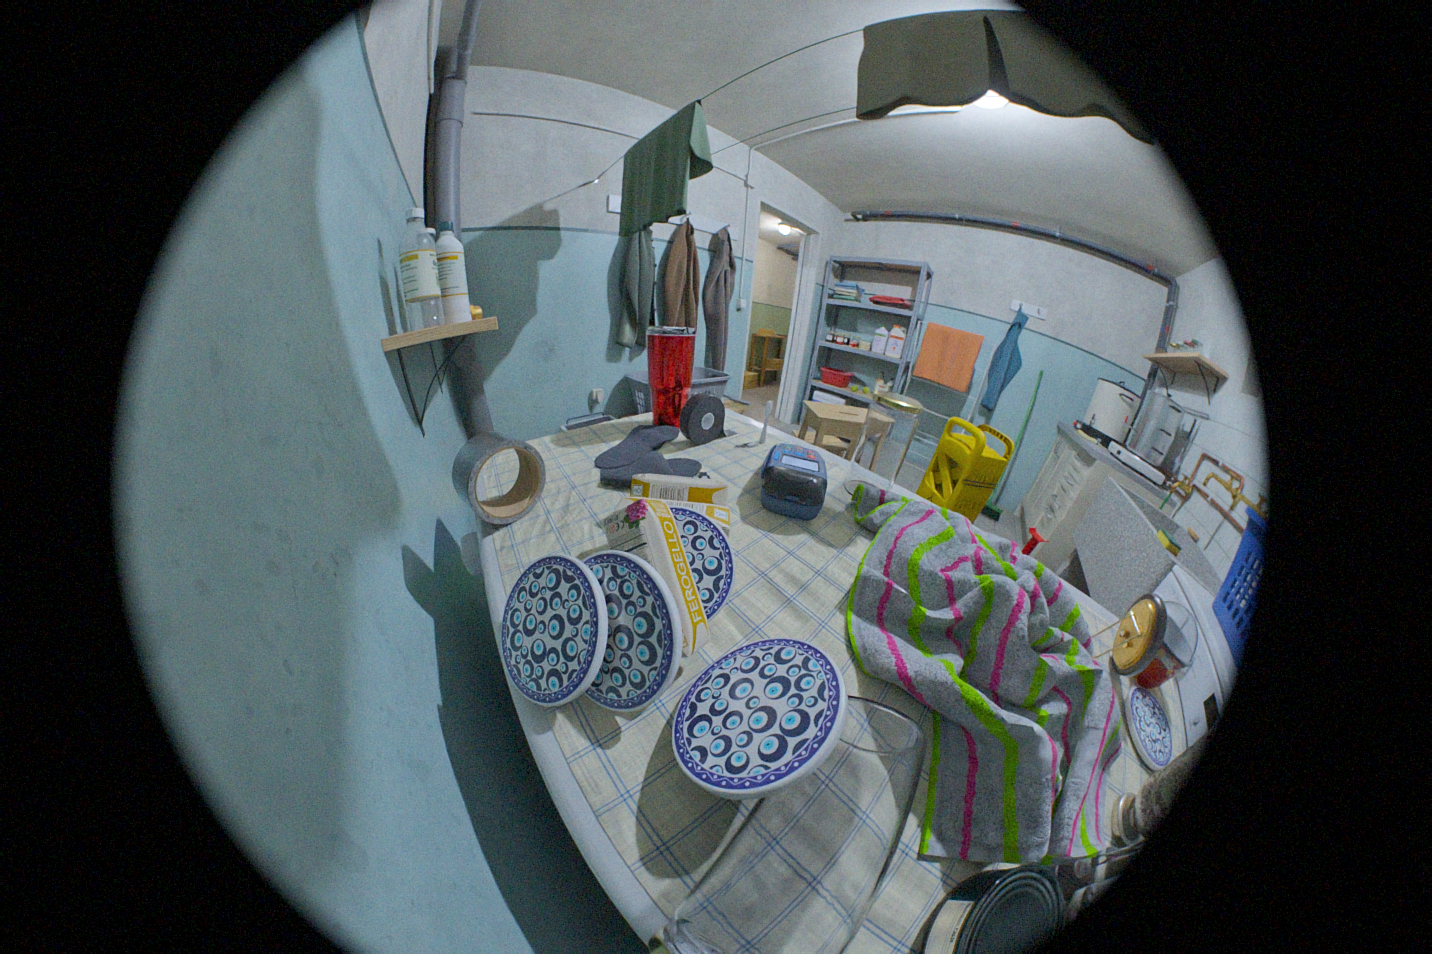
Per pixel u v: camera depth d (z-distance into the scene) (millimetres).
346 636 114
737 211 1517
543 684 144
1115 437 804
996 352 1559
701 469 414
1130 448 594
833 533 304
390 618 180
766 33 374
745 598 231
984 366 1704
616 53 497
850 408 1292
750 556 273
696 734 125
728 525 234
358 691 101
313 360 131
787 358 2847
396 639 175
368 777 67
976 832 60
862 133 884
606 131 869
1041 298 1134
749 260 1778
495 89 491
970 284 1544
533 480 316
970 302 1606
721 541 219
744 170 1367
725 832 95
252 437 66
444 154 524
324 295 138
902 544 237
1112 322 727
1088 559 603
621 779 117
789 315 4648
